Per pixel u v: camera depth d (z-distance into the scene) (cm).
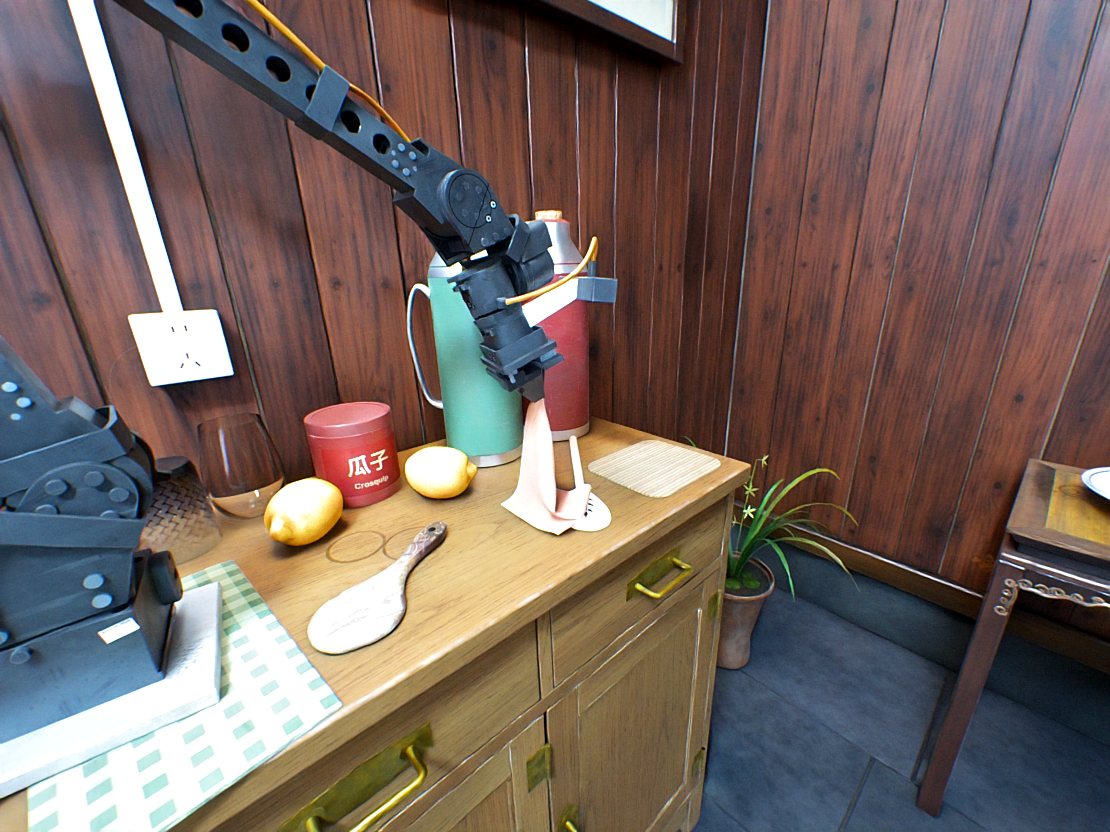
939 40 106.7
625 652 61.9
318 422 59.6
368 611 41.8
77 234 52.1
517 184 88.5
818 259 135.2
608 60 96.3
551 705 53.1
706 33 114.9
